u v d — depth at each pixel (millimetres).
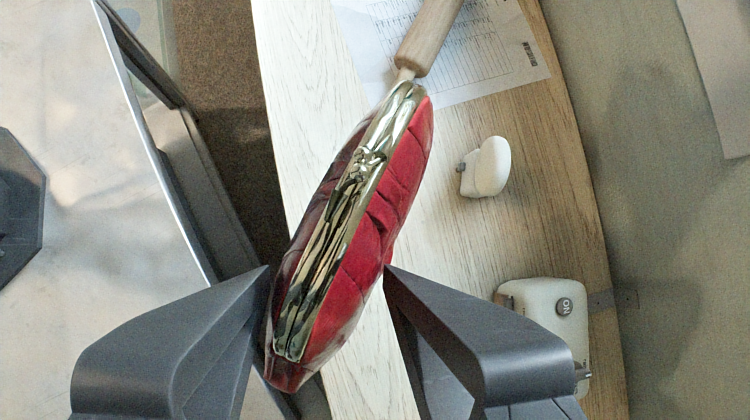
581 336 377
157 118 862
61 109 420
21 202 394
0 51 413
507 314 92
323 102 446
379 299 434
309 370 135
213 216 863
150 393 61
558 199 479
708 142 326
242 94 1046
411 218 448
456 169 462
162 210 430
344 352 423
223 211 867
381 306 434
